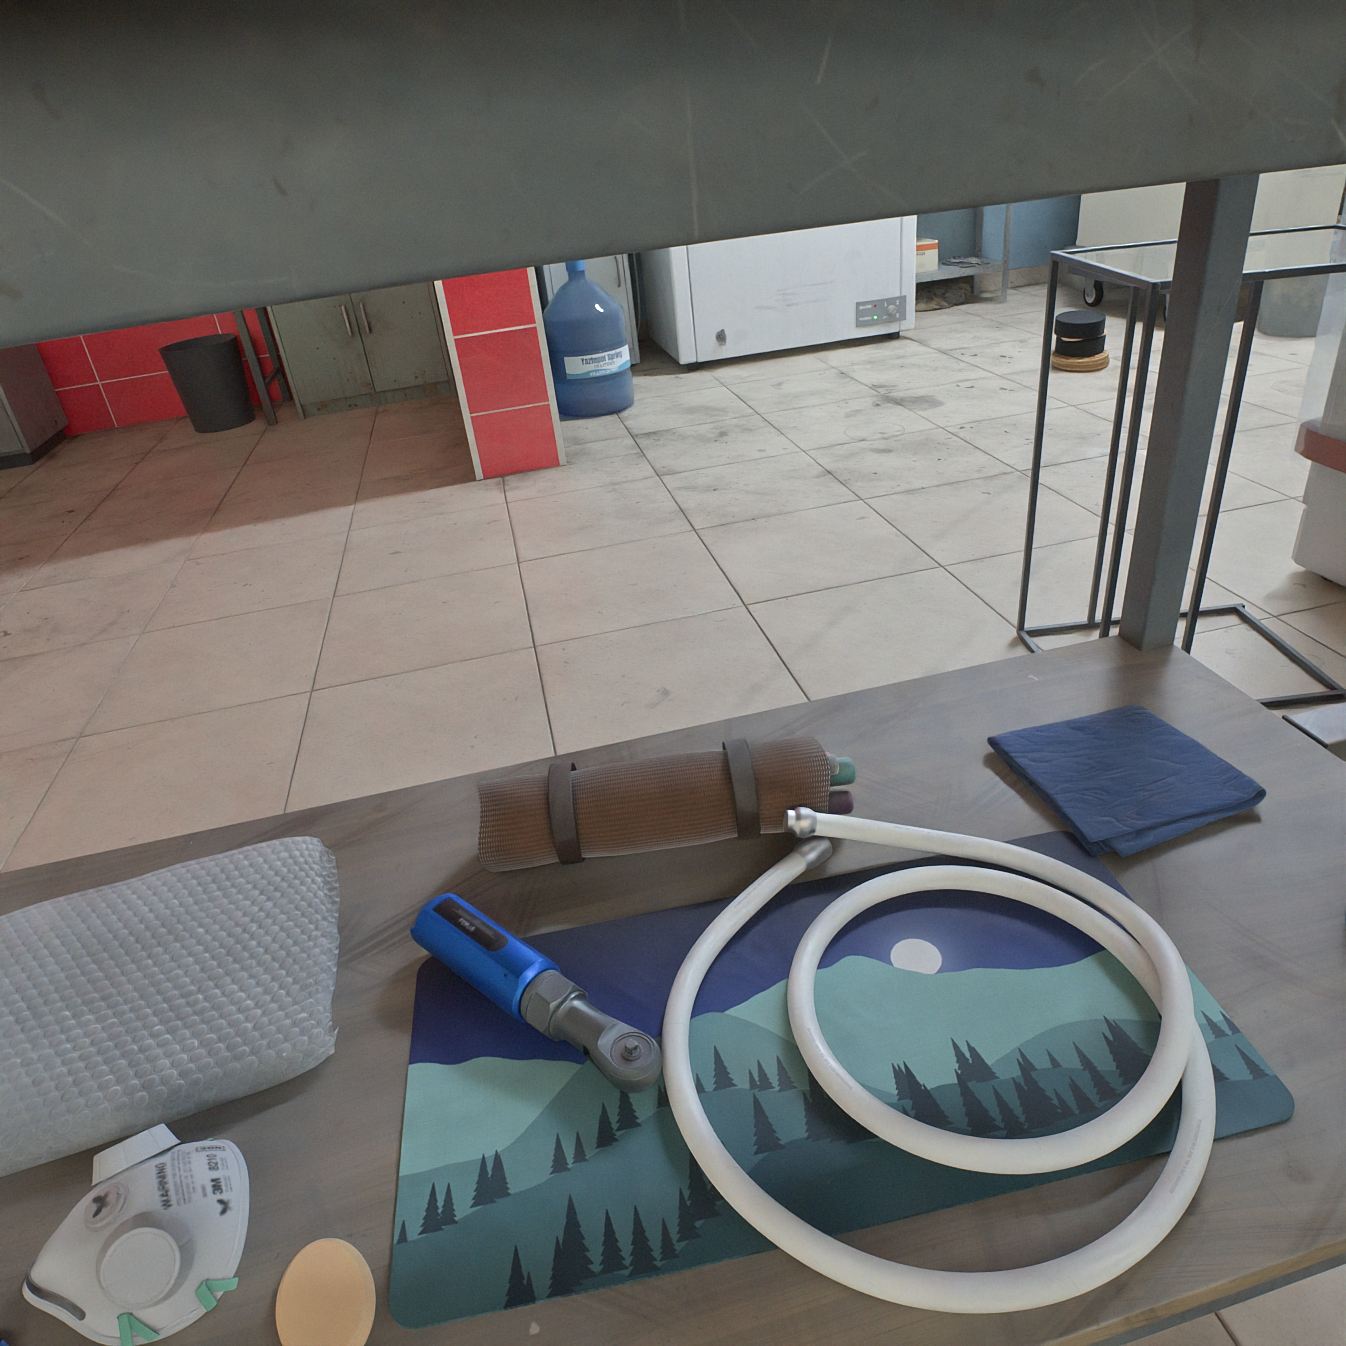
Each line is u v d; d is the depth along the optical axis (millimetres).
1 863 1302
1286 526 1806
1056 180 170
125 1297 444
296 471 2833
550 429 2541
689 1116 521
